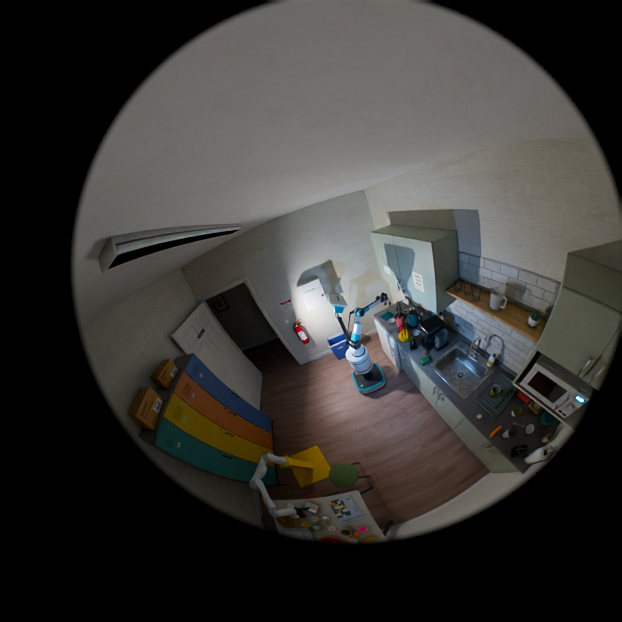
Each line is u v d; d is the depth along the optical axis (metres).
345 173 0.881
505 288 0.857
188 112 0.070
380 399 1.893
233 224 1.019
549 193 0.362
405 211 1.745
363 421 1.620
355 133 0.358
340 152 0.491
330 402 2.031
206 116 0.099
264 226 2.149
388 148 0.562
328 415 1.810
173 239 0.372
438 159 0.965
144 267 0.462
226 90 0.078
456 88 0.144
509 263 0.785
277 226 2.211
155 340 0.873
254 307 3.600
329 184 1.098
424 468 0.747
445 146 0.607
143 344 0.669
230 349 2.245
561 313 0.260
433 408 1.477
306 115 0.213
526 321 0.627
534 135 0.245
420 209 1.499
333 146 0.417
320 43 0.058
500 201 0.701
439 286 1.253
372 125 0.324
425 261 1.253
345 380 2.388
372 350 2.865
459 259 1.254
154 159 0.089
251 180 0.434
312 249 2.465
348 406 1.906
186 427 0.457
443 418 1.210
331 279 2.687
